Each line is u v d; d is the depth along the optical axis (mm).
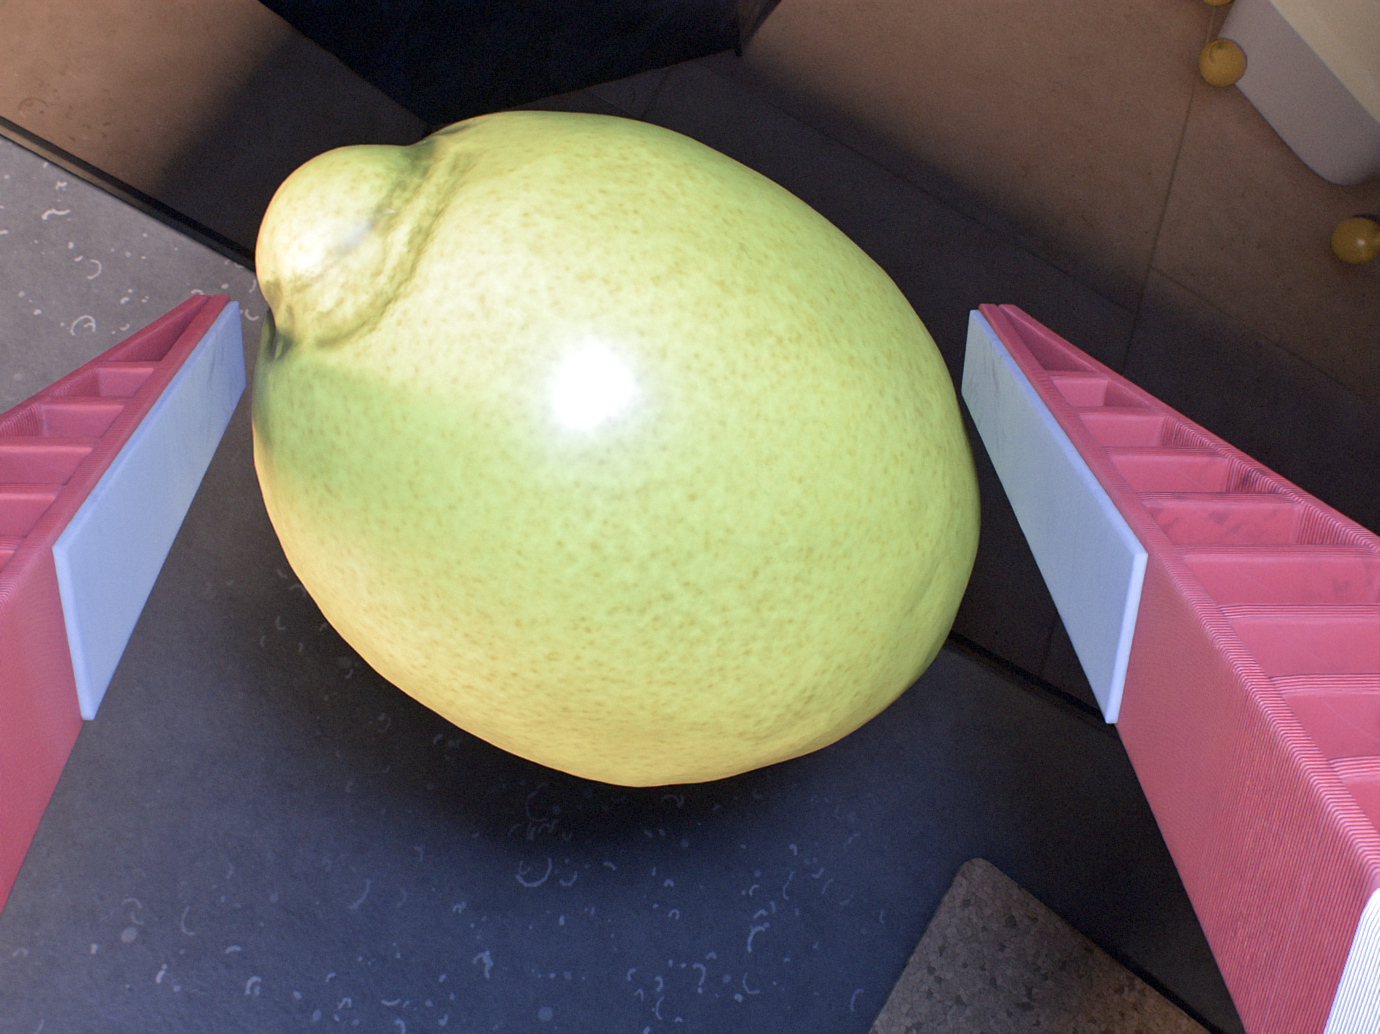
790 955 507
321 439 159
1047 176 1904
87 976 430
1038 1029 522
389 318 155
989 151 1887
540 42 1585
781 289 162
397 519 157
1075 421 144
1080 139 1958
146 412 140
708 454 155
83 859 444
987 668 585
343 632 176
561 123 168
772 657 167
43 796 113
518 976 474
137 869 448
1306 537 129
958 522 181
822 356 162
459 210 156
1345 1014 86
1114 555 126
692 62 1779
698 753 178
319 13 1450
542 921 484
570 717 170
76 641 119
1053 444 144
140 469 135
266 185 1507
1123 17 2108
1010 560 1621
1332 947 88
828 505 163
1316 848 90
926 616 181
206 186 1483
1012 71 1970
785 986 502
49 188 535
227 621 491
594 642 160
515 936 479
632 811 511
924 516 174
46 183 535
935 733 564
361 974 458
